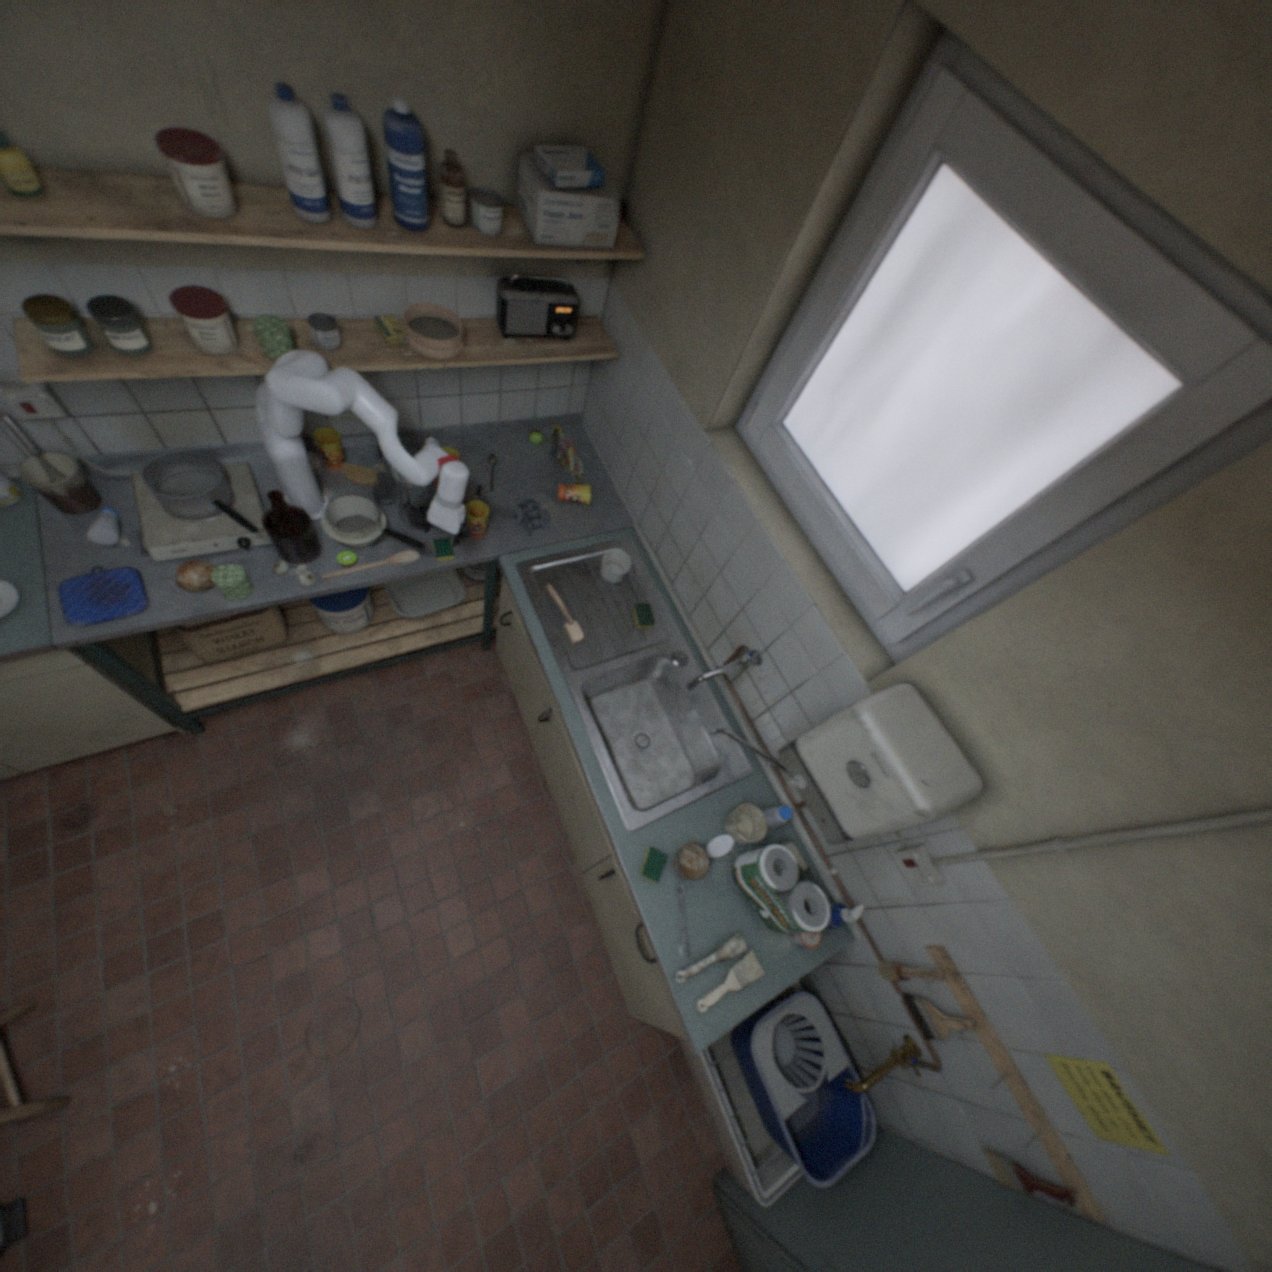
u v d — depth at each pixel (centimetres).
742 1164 182.0
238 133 133.4
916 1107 173.6
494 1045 210.6
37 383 158.6
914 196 115.9
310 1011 202.8
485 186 161.1
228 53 123.1
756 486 168.7
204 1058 192.0
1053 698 105.4
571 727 181.6
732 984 158.0
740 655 188.4
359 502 192.7
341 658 240.4
